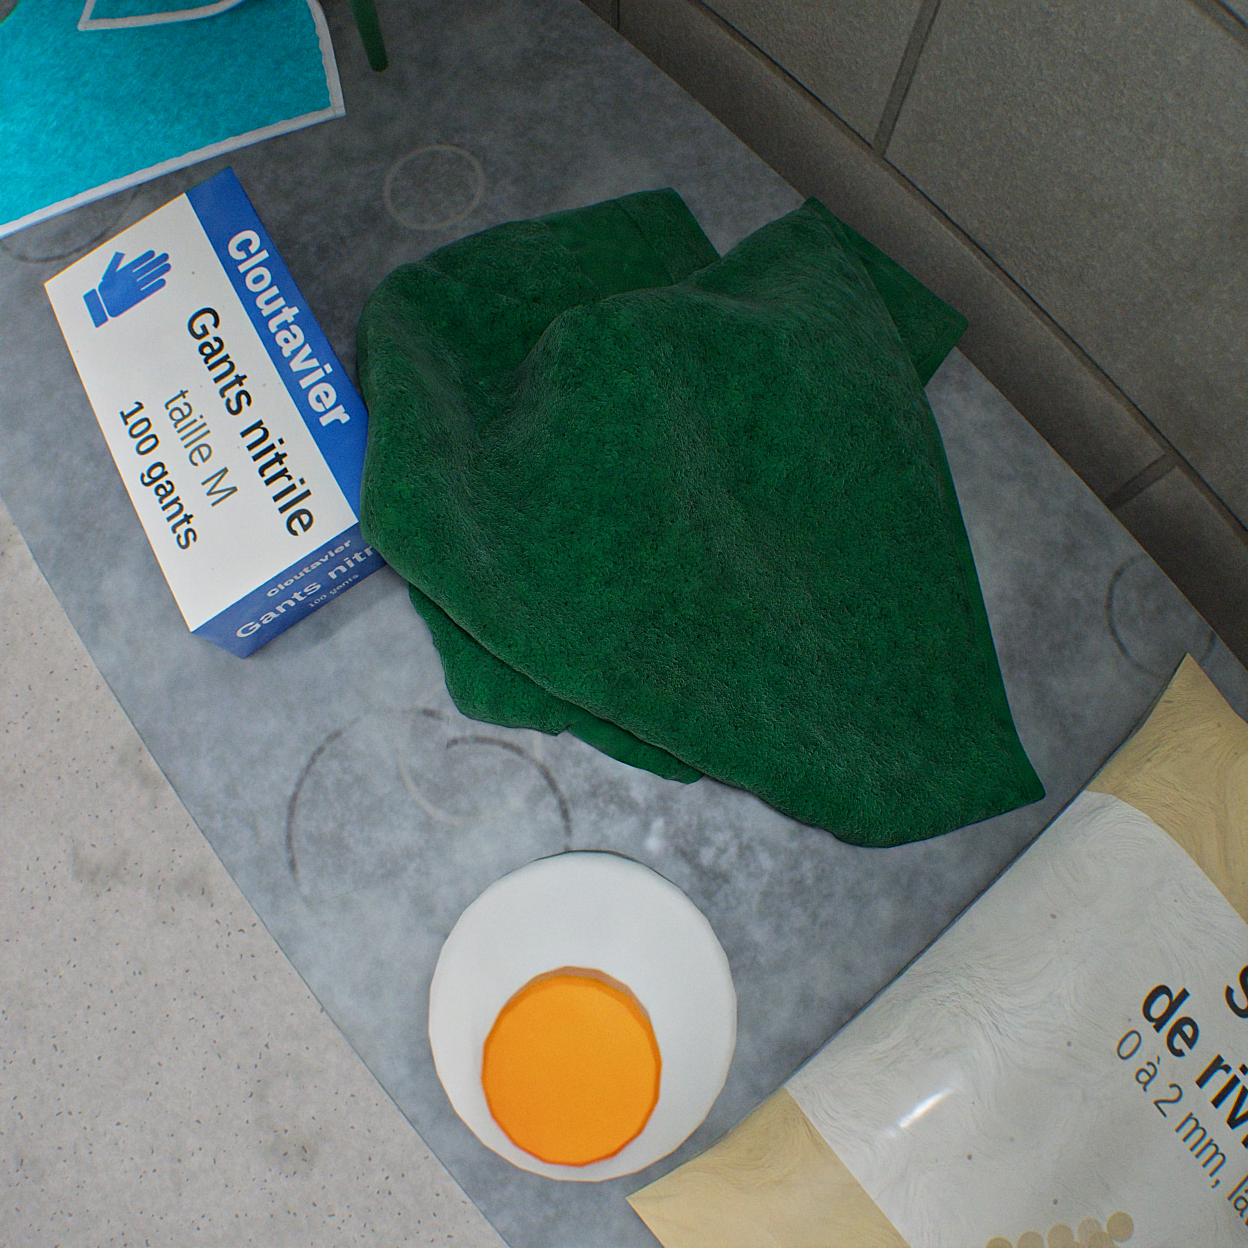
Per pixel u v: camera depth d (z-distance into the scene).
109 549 0.453
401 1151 0.583
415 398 0.390
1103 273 0.440
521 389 0.435
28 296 0.490
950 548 0.447
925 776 0.413
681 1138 0.218
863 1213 0.308
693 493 0.417
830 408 0.438
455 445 0.405
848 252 0.484
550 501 0.404
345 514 0.394
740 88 0.582
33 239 0.500
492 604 0.380
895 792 0.405
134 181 0.506
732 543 0.424
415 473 0.379
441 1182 0.579
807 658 0.423
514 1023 0.174
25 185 0.507
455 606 0.376
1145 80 0.346
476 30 0.535
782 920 0.413
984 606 0.440
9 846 0.627
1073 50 0.365
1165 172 0.369
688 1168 0.347
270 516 0.394
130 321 0.418
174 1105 0.587
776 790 0.394
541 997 0.175
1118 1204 0.303
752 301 0.453
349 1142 0.584
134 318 0.418
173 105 0.520
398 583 0.449
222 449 0.401
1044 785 0.427
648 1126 0.205
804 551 0.440
